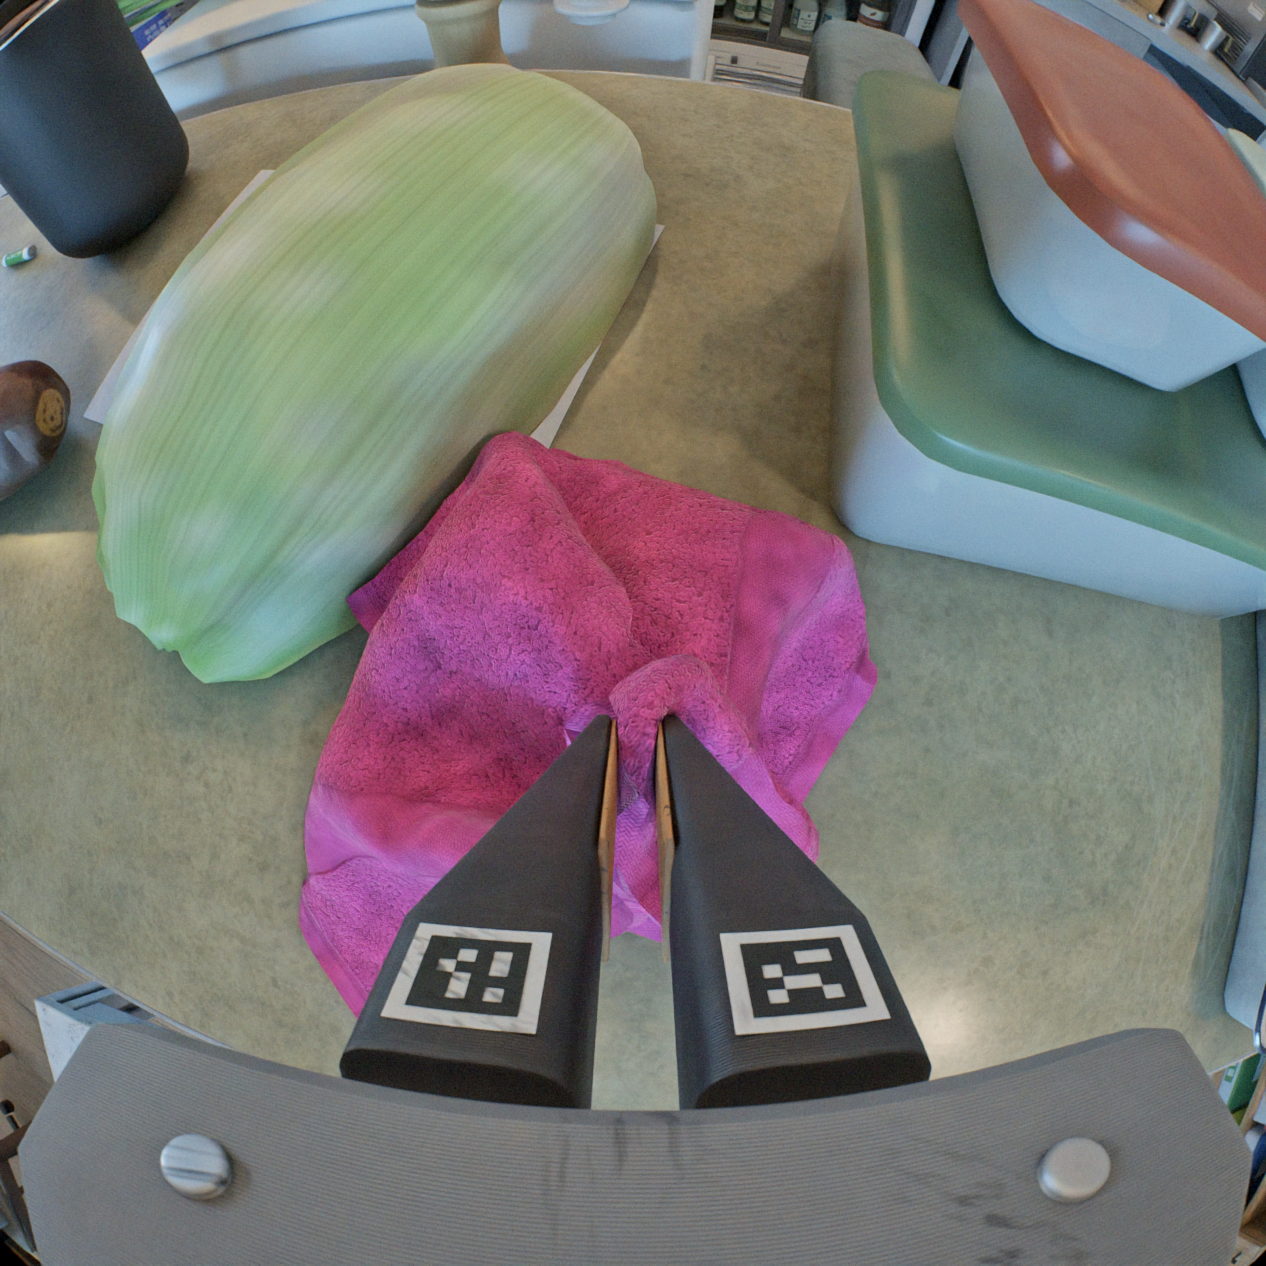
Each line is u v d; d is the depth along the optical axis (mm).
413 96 171
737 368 233
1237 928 186
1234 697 211
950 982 186
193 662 191
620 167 204
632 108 270
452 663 160
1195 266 78
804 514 220
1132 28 615
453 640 159
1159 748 205
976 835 198
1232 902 190
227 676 192
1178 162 85
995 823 199
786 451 226
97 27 118
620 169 204
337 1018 178
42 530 212
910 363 130
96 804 189
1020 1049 179
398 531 191
